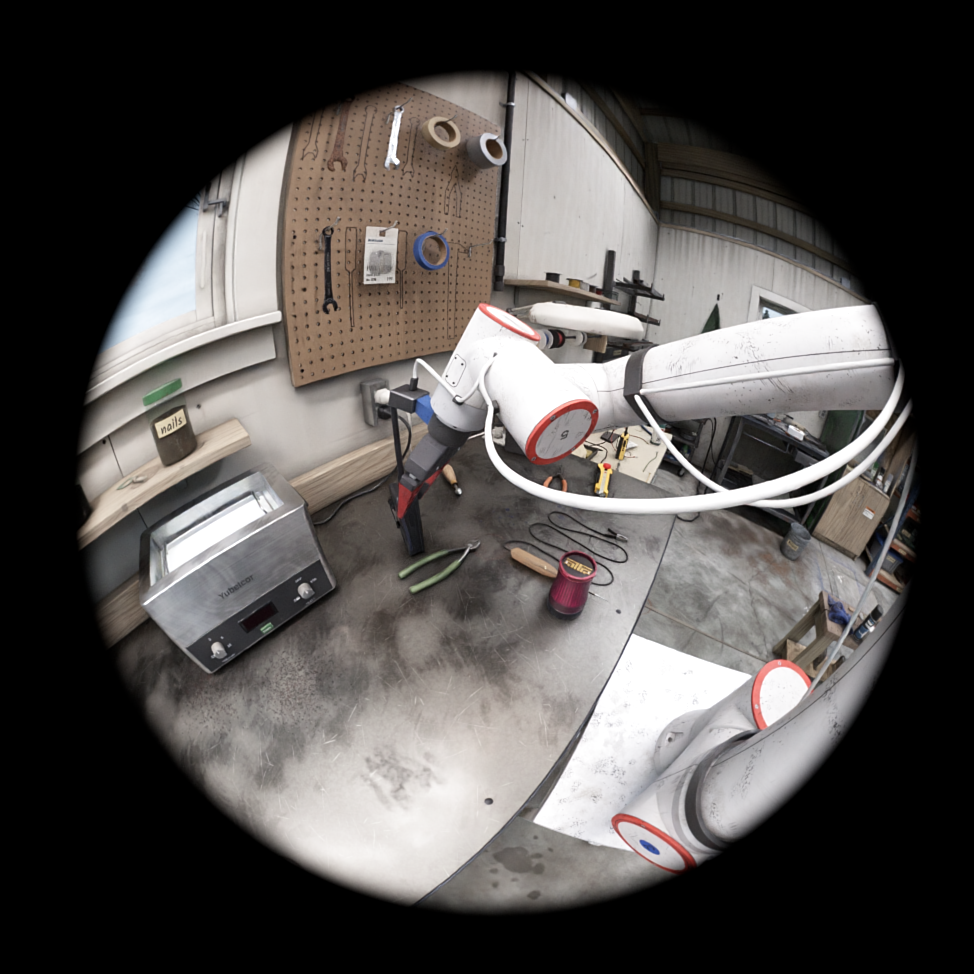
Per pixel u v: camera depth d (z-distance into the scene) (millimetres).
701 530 2069
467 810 226
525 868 486
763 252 1503
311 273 429
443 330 770
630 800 253
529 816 274
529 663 405
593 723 366
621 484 823
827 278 1139
